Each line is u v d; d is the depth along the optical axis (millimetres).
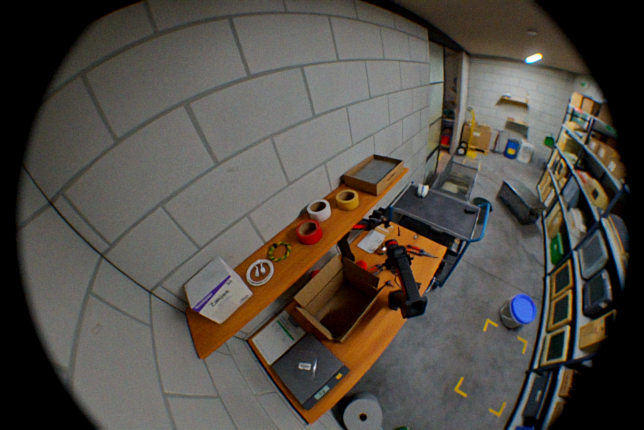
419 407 921
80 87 137
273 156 647
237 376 548
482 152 3428
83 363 99
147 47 215
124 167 310
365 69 756
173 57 277
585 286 518
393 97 1022
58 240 165
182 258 529
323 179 886
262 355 842
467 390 874
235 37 354
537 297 1117
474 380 910
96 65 143
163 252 471
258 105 519
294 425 491
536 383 535
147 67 244
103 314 216
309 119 684
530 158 2734
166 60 269
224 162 528
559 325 649
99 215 287
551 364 512
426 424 792
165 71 283
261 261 691
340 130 827
